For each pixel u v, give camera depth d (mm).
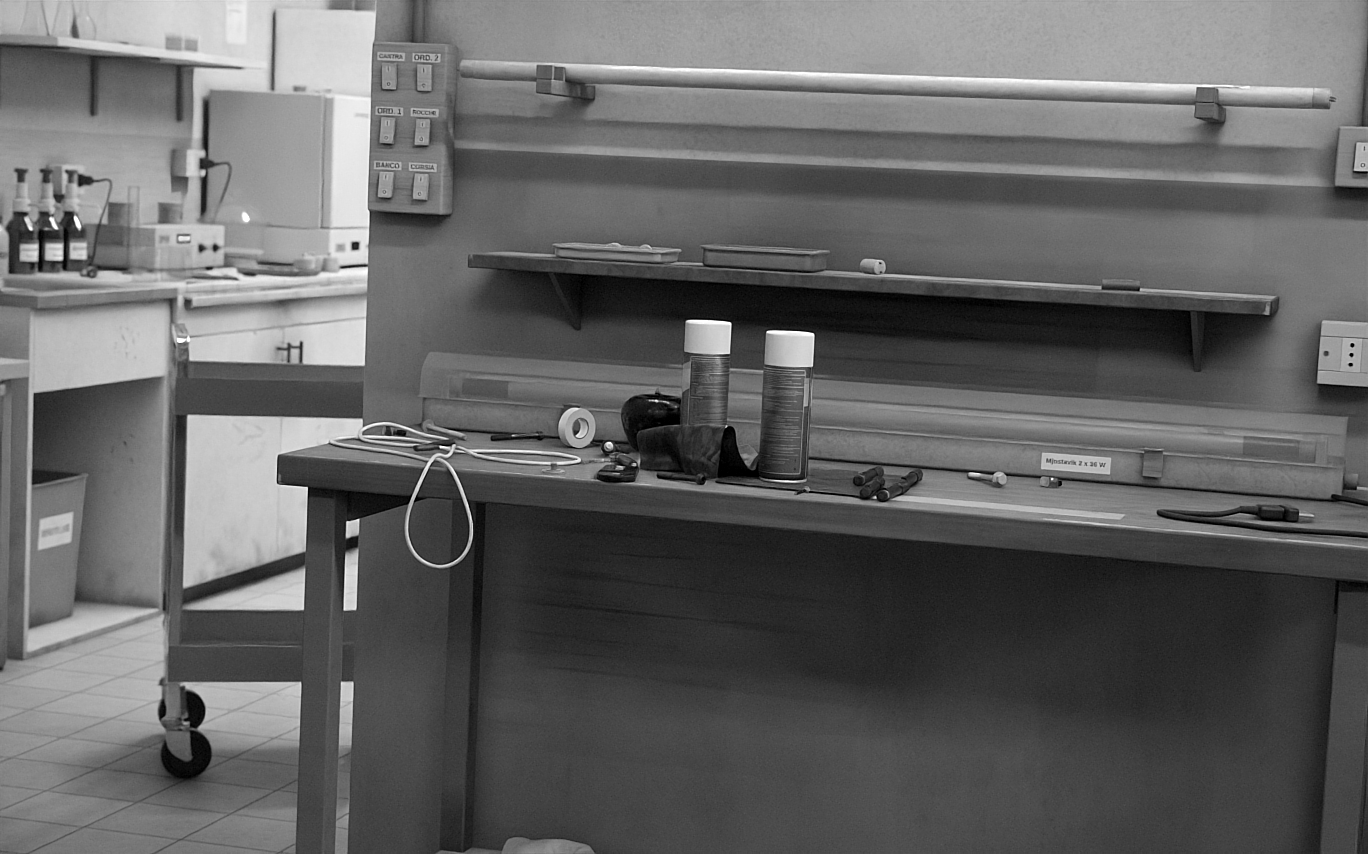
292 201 7994
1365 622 2822
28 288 6650
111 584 6808
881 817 3606
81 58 7330
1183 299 3265
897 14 3491
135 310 6520
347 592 7264
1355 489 3239
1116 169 3423
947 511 2922
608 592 3697
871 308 3540
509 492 3078
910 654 3571
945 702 3562
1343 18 3319
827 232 3549
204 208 8122
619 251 3511
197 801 4897
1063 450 3274
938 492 3091
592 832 3740
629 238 3636
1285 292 3373
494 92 3676
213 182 8069
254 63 7832
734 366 3607
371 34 8381
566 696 3732
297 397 5019
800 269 3438
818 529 2967
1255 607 3423
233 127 8030
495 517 3738
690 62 3585
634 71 3472
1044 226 3458
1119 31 3405
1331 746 2846
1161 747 3478
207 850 4563
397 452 3208
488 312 3711
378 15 3718
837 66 3522
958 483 3192
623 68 3479
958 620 3546
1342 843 2853
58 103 7227
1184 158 3395
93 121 7420
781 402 3075
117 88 7538
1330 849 2857
